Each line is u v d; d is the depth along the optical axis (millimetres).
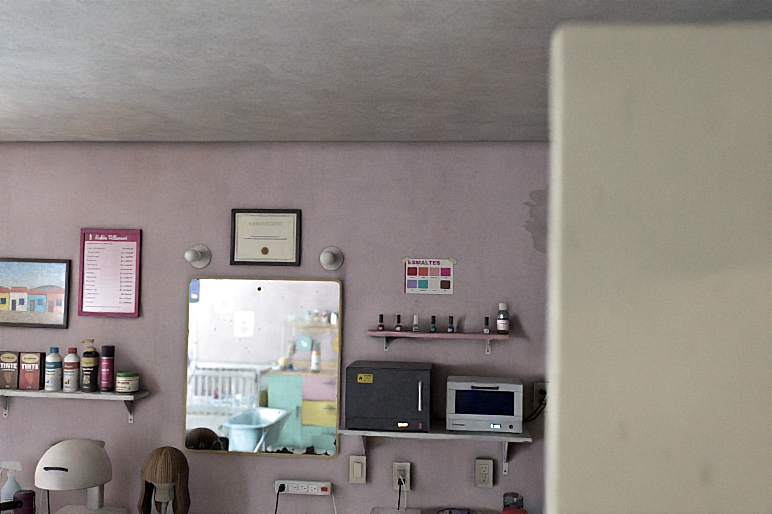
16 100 2666
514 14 1727
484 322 3169
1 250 3468
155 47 2026
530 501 3168
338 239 3299
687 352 627
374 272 3276
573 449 631
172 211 3386
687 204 631
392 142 3289
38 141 3458
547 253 3198
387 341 3254
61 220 3441
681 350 627
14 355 3331
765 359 622
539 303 3194
